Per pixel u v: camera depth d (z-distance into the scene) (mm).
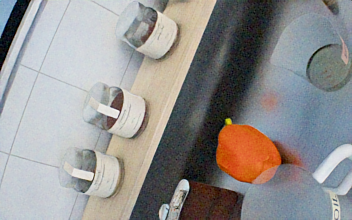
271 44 484
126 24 463
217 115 523
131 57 581
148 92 519
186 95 606
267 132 436
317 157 366
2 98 457
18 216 501
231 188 450
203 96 567
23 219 508
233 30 565
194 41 476
